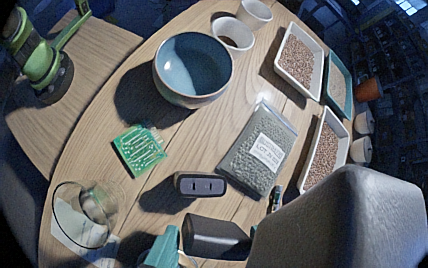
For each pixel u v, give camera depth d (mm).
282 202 303
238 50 263
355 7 3334
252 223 271
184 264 179
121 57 404
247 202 278
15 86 196
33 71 168
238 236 136
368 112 430
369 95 466
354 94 534
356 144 403
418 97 1086
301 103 381
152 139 238
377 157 1107
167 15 1199
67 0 647
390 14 1556
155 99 260
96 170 198
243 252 123
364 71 2204
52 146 269
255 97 332
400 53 1588
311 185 330
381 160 1379
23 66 132
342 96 458
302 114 374
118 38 409
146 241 198
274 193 301
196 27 322
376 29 1986
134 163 219
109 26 401
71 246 128
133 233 194
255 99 331
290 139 320
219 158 278
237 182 280
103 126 218
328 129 390
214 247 118
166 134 256
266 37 393
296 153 342
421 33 946
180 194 184
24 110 223
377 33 1950
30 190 508
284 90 368
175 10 1383
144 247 193
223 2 374
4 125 411
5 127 420
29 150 218
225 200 265
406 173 760
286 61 393
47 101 260
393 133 1433
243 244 127
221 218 254
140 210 211
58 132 287
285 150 300
